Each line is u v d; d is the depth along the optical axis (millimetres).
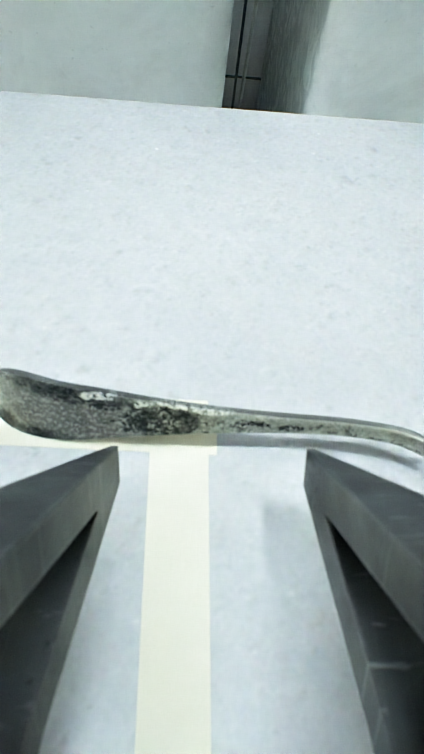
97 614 144
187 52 628
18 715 98
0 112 248
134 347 188
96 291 199
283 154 247
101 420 162
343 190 237
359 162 248
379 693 100
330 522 127
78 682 136
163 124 252
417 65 629
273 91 1011
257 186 234
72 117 250
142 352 187
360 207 232
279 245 218
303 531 159
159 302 199
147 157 239
